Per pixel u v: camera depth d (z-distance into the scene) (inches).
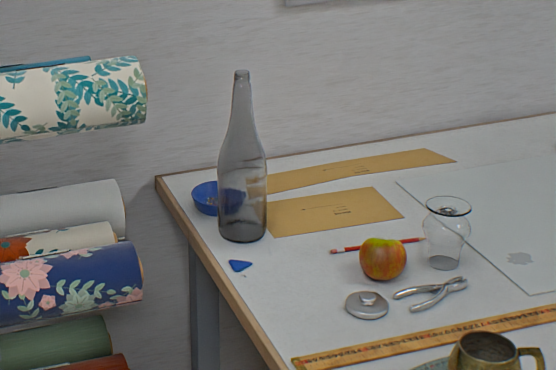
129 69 54.45
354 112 79.13
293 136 78.68
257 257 64.32
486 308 57.45
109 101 53.91
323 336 55.92
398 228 66.66
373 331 56.06
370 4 75.55
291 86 76.80
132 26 71.67
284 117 77.78
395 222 67.44
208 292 77.02
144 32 72.08
